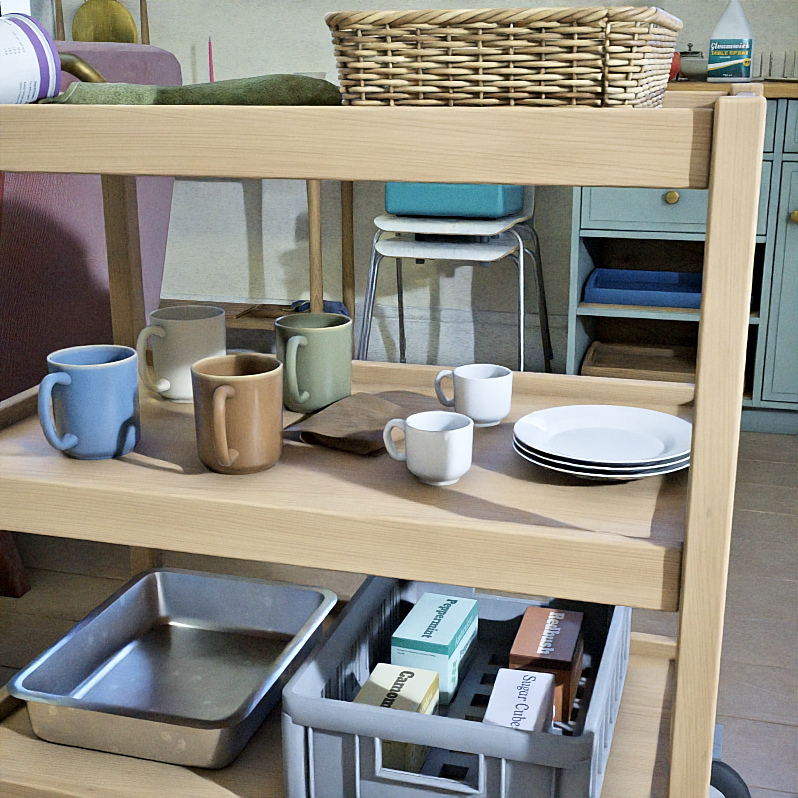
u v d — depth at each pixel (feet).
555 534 2.851
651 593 2.812
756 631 6.328
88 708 3.731
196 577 4.691
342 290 11.699
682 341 10.981
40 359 6.781
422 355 11.824
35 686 3.974
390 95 2.911
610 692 3.683
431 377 4.402
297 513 3.033
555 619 4.175
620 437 3.605
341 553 3.028
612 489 3.350
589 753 3.182
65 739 3.870
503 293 11.475
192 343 4.132
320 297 10.788
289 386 3.936
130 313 4.673
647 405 4.164
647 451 3.475
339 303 11.431
